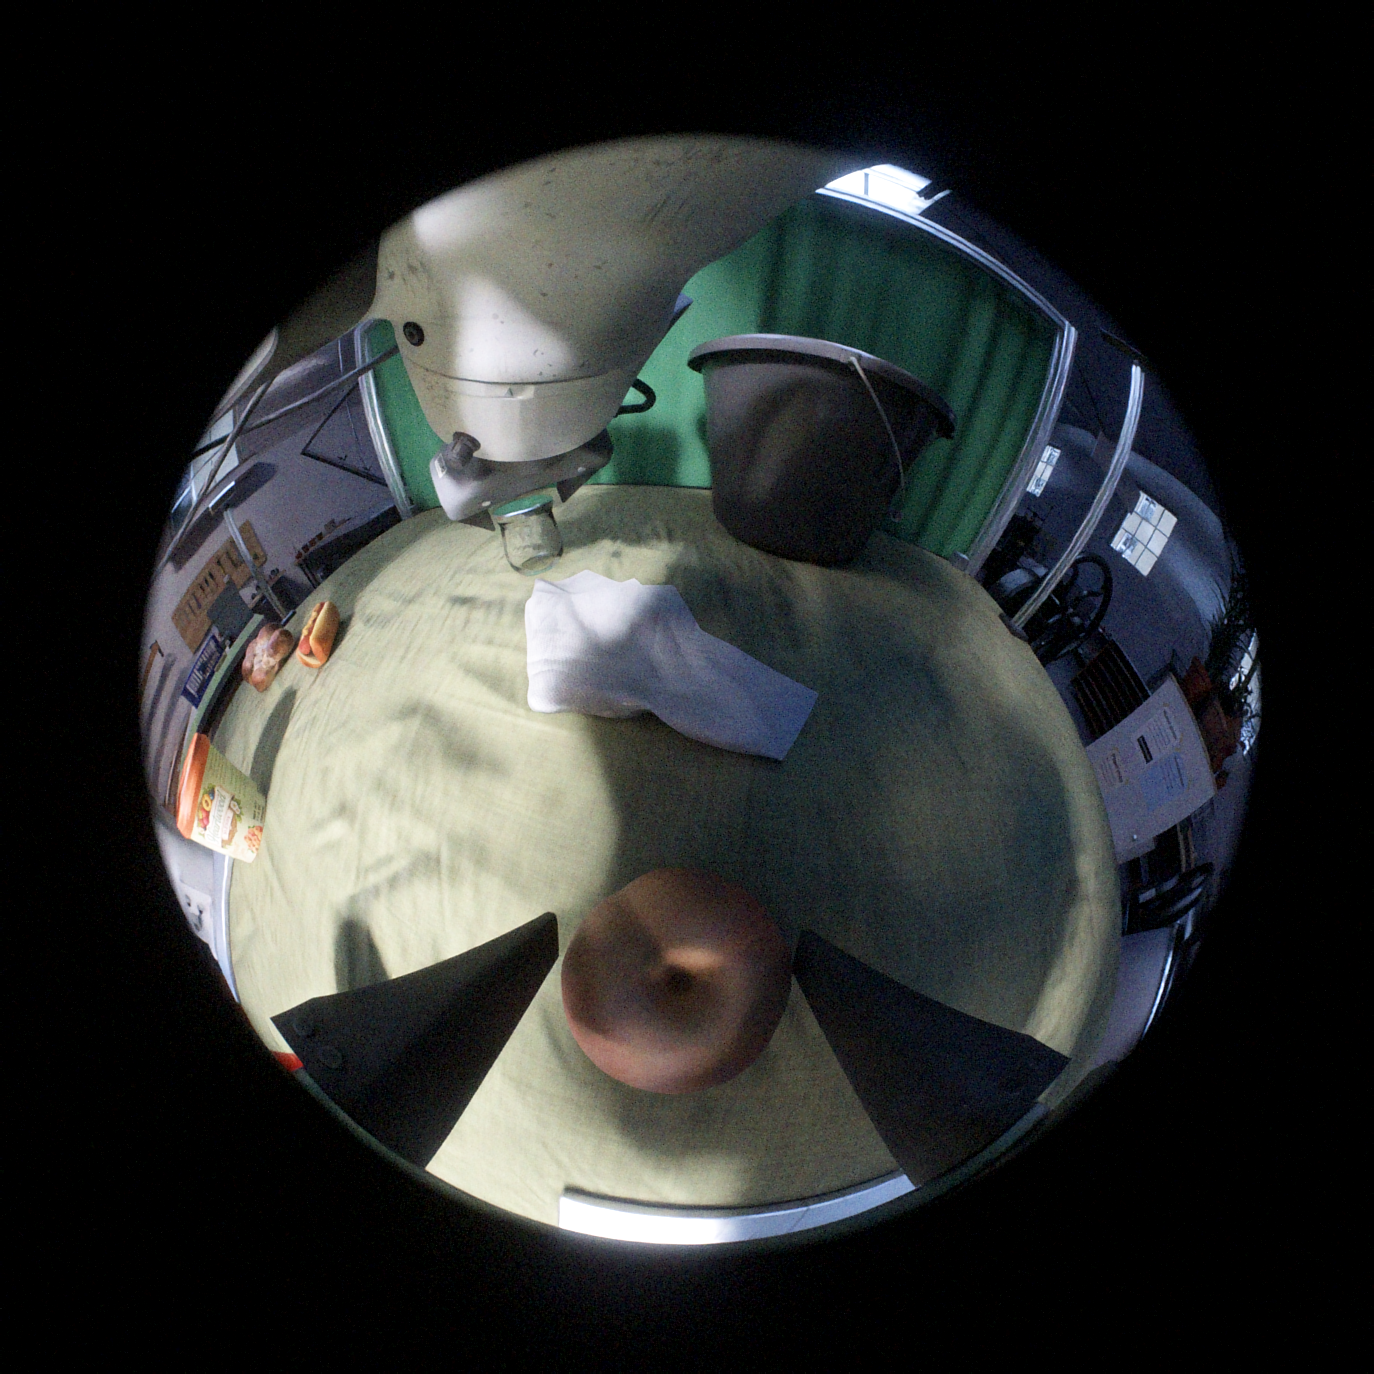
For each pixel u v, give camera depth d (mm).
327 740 122
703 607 247
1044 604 1064
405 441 360
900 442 167
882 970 88
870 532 289
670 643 212
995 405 188
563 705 152
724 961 53
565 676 151
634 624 220
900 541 497
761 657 214
